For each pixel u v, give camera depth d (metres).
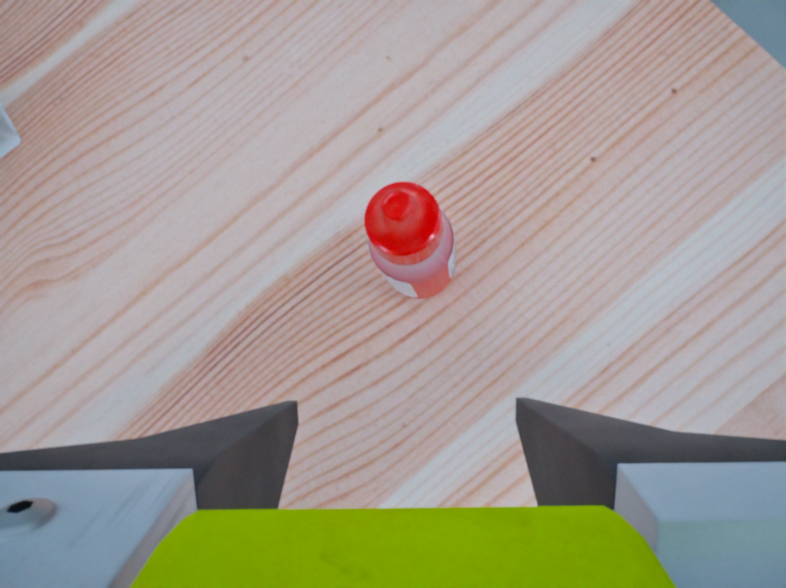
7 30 0.291
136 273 0.265
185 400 0.254
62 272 0.269
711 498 0.059
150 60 0.279
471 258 0.248
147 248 0.266
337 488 0.242
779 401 0.226
